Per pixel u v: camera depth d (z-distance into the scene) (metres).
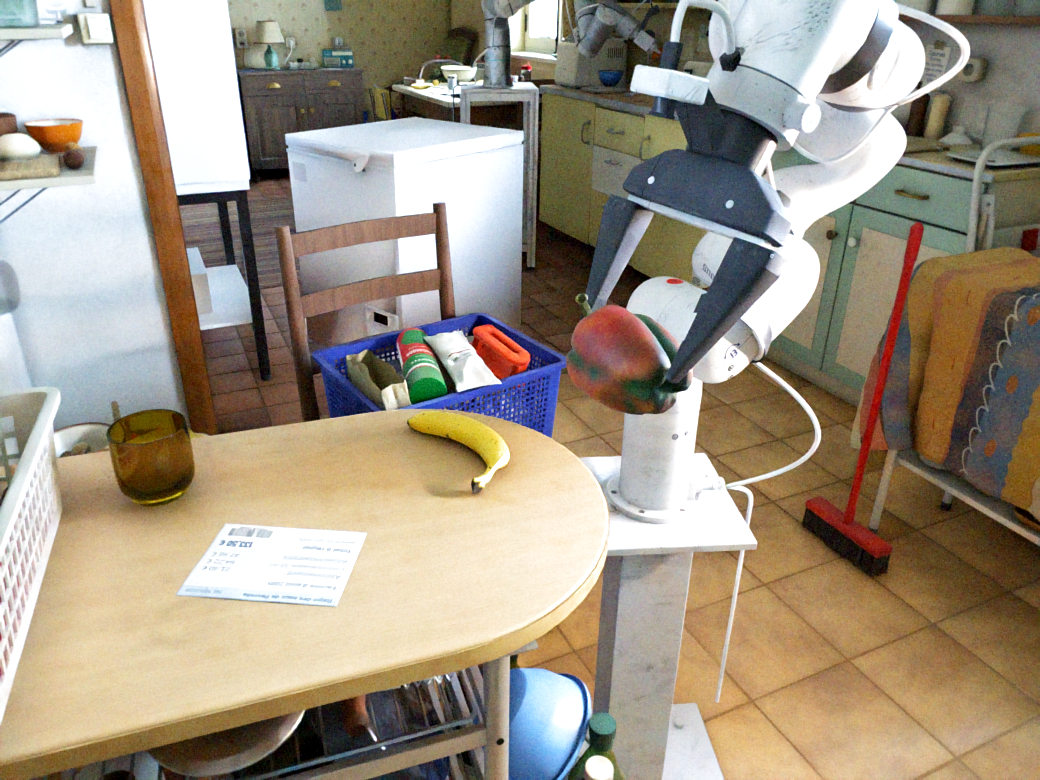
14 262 1.980
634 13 4.111
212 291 3.036
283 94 5.751
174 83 2.335
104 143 1.960
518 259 3.029
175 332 2.202
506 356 1.409
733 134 0.526
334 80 5.860
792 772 1.406
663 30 3.916
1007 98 2.433
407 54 6.367
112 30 1.875
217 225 4.787
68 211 1.986
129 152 1.991
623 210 0.601
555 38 5.121
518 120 4.387
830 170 0.914
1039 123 2.359
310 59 5.981
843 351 2.647
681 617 1.110
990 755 1.442
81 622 0.674
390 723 0.892
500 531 0.795
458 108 4.519
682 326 0.876
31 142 1.669
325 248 1.517
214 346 3.124
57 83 1.870
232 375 2.883
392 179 2.433
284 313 3.461
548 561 0.752
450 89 4.712
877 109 0.840
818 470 2.323
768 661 1.645
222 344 3.143
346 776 0.710
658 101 0.501
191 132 2.406
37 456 0.684
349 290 1.570
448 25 6.414
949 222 2.215
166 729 0.584
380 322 2.700
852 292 2.569
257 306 2.723
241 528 0.795
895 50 0.579
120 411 2.239
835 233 2.584
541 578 0.730
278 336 3.222
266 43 5.643
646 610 1.100
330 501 0.840
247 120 5.717
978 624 1.748
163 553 0.759
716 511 1.047
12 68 1.822
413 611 0.689
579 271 4.038
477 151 2.685
